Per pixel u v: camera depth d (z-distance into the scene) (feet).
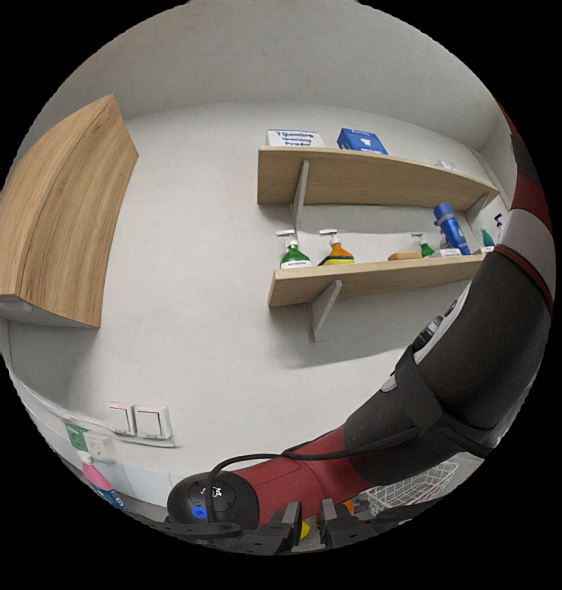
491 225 2.581
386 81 2.602
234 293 1.829
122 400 1.390
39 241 0.895
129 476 1.057
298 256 1.683
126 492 0.936
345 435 0.483
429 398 0.281
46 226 0.961
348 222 2.203
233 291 1.834
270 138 2.055
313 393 1.571
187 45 1.842
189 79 2.453
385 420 0.371
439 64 1.759
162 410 1.311
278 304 1.709
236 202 2.182
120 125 1.797
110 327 1.608
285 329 1.750
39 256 0.900
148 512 0.739
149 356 1.565
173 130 2.637
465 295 0.318
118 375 1.466
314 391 1.577
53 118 1.762
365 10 1.052
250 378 1.584
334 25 1.657
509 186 3.046
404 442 0.303
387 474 0.323
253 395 1.536
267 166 1.673
